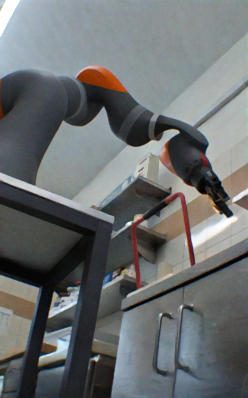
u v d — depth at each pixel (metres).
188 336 1.082
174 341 1.124
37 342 1.020
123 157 4.176
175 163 1.383
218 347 0.968
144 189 3.031
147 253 2.853
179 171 1.371
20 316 4.604
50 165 4.649
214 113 2.952
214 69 3.226
